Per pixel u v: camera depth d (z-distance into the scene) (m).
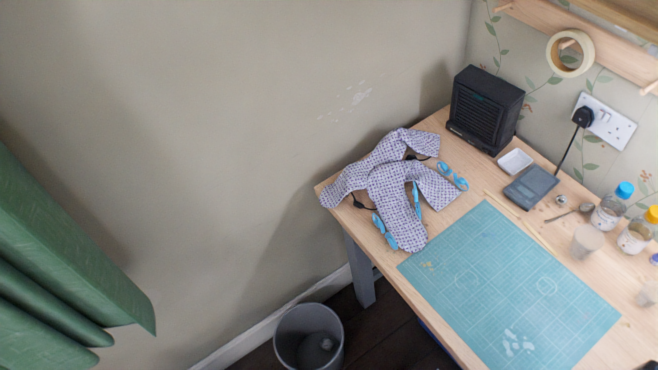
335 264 1.672
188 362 1.508
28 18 0.578
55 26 0.607
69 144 0.739
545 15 0.927
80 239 0.702
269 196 1.164
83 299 0.772
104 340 0.844
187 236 1.077
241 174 1.046
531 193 1.044
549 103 1.077
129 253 0.996
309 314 1.583
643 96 0.842
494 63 1.172
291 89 0.962
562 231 0.990
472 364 0.841
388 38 1.034
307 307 1.538
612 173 1.015
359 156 1.289
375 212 1.090
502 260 0.966
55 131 0.708
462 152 1.171
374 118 1.210
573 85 0.983
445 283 0.951
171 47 0.737
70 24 0.617
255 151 1.023
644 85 0.811
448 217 1.054
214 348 1.551
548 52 0.933
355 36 0.969
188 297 1.249
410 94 1.234
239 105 0.907
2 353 0.696
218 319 1.432
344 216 1.095
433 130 1.233
